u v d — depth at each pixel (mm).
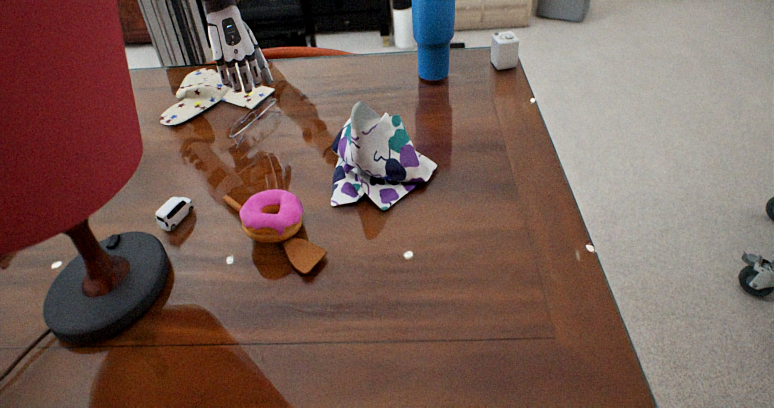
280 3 2516
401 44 3185
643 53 2921
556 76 2779
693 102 2470
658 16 3325
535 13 3519
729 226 1807
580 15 3283
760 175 2010
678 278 1644
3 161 393
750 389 1341
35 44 375
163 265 642
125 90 501
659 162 2123
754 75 2631
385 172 745
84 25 416
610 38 3113
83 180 460
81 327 569
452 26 951
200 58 1643
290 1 2540
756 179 1993
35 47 375
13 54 363
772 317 1505
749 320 1503
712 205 1897
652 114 2413
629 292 1615
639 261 1712
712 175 2032
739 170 2044
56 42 391
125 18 3429
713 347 1444
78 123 434
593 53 2968
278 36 2562
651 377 1388
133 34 3488
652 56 2884
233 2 800
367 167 731
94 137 456
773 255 1689
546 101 2578
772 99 2438
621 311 1562
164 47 1533
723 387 1351
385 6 3099
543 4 3381
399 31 3140
